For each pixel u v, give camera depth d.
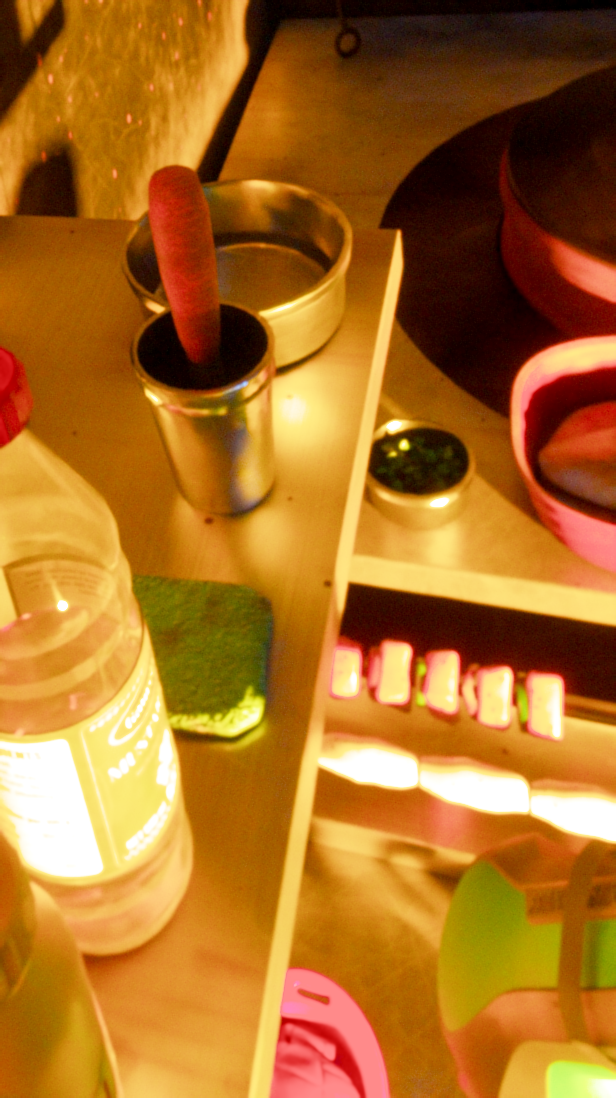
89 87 1.171
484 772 0.915
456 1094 0.838
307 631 0.579
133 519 0.648
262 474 0.632
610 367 1.105
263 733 0.544
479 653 1.152
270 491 0.646
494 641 1.158
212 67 1.561
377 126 1.535
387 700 0.976
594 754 0.982
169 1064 0.457
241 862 0.504
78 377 0.742
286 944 0.498
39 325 0.788
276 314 0.688
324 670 0.573
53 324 0.786
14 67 1.015
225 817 0.519
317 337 0.713
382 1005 0.881
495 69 1.588
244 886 0.497
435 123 1.517
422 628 1.181
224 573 0.612
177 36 1.423
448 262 1.309
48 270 0.832
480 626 1.172
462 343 1.211
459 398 1.156
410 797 0.979
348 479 0.644
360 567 1.042
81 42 1.150
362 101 1.587
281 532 0.625
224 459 0.615
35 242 0.861
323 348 0.723
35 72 1.054
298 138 1.547
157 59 1.358
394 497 1.036
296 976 0.759
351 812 0.978
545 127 1.287
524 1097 0.527
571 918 0.475
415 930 0.913
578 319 1.181
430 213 1.379
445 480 1.055
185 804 0.526
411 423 1.090
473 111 1.522
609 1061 0.454
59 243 0.854
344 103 1.591
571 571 0.995
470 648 1.157
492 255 1.305
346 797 0.988
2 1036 0.364
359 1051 0.734
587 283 1.146
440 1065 0.851
